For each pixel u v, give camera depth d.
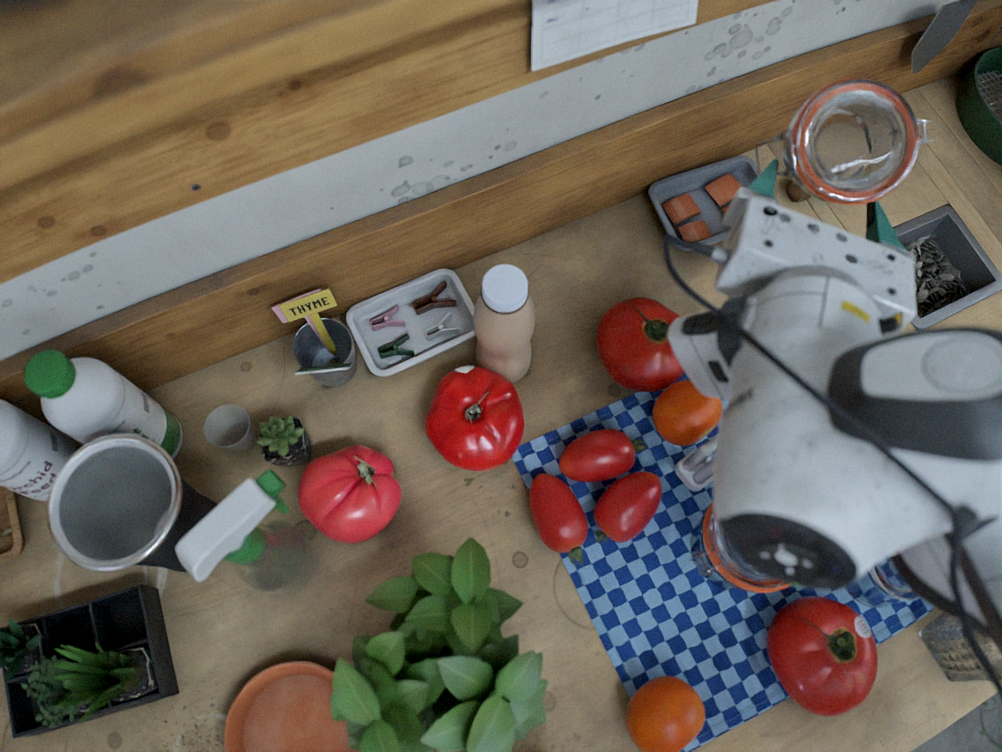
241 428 0.761
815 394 0.352
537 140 0.725
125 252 0.609
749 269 0.492
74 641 0.681
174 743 0.655
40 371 0.566
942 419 0.331
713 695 0.678
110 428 0.627
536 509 0.695
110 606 0.694
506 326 0.654
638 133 0.750
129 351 0.695
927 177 0.890
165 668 0.658
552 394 0.781
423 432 0.763
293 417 0.724
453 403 0.706
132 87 0.244
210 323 0.714
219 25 0.237
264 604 0.701
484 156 0.710
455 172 0.712
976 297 0.831
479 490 0.743
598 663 0.687
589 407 0.776
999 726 1.468
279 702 0.667
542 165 0.728
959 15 0.767
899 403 0.342
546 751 0.660
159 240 0.615
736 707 0.674
